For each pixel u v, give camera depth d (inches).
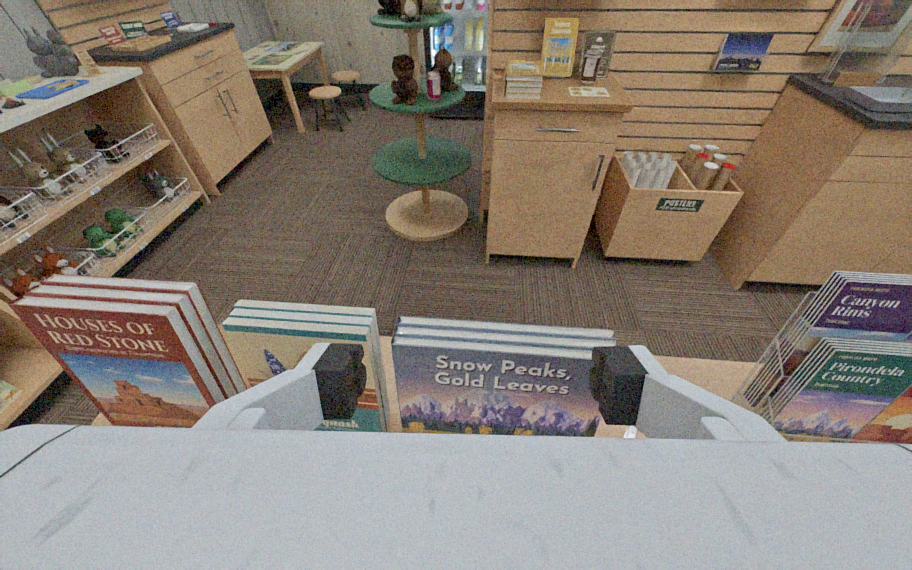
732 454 2.35
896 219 58.00
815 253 64.17
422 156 80.58
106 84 68.88
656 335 65.56
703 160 66.48
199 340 19.44
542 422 19.55
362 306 71.31
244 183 105.97
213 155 97.35
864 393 17.11
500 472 2.24
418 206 93.93
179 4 103.28
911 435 18.48
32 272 72.62
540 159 60.58
